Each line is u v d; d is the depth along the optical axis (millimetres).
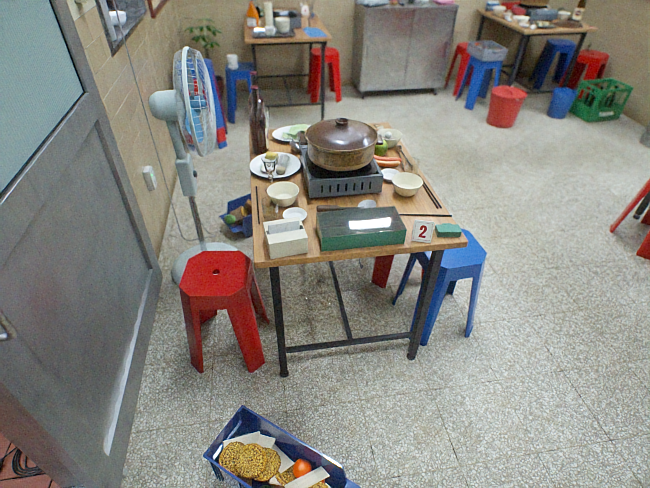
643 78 3736
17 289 989
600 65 4071
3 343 895
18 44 1089
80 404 1230
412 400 1688
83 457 1191
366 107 4082
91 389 1311
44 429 1018
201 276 1587
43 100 1188
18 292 992
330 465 1367
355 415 1636
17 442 1199
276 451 1447
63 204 1253
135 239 1868
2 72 1009
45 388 1036
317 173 1506
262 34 3350
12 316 954
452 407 1665
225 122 3501
